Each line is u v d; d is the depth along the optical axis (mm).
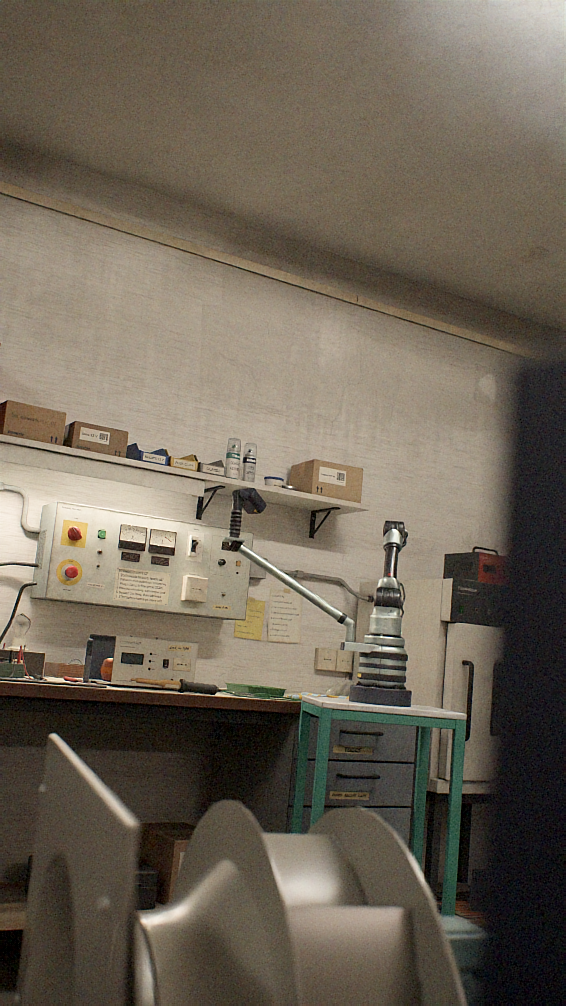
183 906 1250
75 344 3475
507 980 244
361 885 1316
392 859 1239
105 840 944
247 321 3844
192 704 2819
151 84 2996
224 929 1163
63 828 1258
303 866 1332
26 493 3313
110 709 2741
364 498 4053
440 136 3138
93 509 3274
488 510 4393
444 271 4183
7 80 3045
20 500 3325
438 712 2609
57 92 3086
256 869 1179
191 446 3671
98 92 3065
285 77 2897
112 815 926
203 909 1216
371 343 4144
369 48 2726
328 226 3855
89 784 1097
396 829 3149
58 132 3329
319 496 3654
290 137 3226
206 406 3718
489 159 3250
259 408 3836
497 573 269
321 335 4018
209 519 3681
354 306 4117
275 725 3116
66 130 3311
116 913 844
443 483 4275
